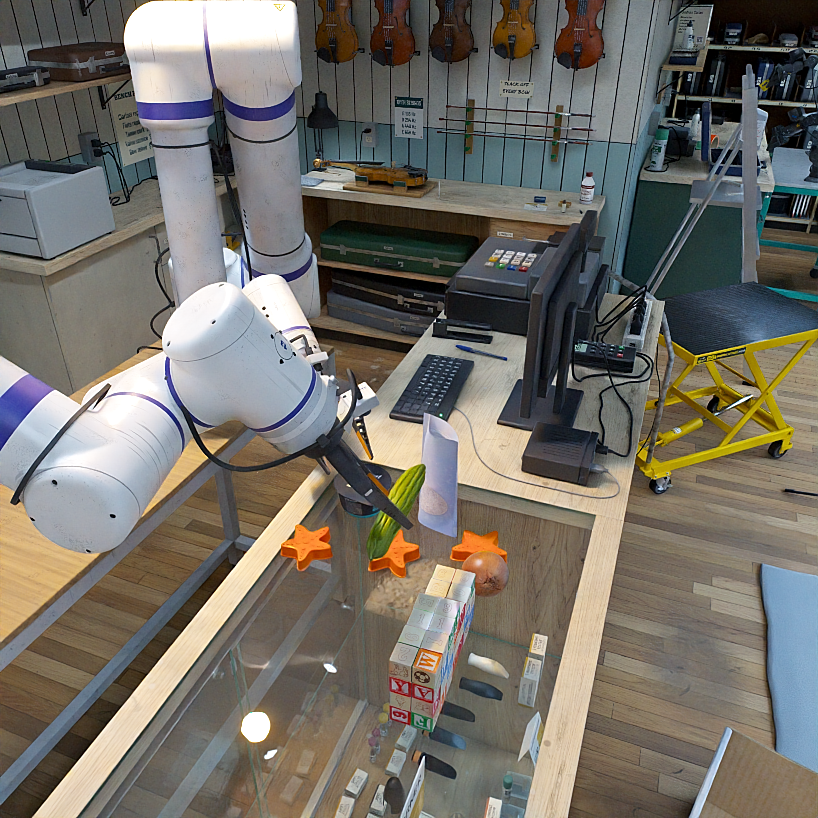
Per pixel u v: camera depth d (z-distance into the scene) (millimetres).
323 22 3384
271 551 1250
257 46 1180
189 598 2409
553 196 3404
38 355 2797
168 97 1198
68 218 2599
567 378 1607
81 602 2392
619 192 3398
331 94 3663
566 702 1000
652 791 1858
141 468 682
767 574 2496
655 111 4241
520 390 1691
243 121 1292
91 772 912
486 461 1474
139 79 1196
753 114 3029
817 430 3271
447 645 948
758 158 3814
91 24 3014
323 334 4027
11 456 637
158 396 751
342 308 3950
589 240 1836
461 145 3556
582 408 1647
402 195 3392
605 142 3313
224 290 725
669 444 3174
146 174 3492
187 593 2254
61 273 2642
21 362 2855
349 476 837
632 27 3051
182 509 2794
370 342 3940
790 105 5216
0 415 633
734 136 3450
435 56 3263
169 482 1415
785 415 3377
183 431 763
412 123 3585
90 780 903
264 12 1178
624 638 2273
